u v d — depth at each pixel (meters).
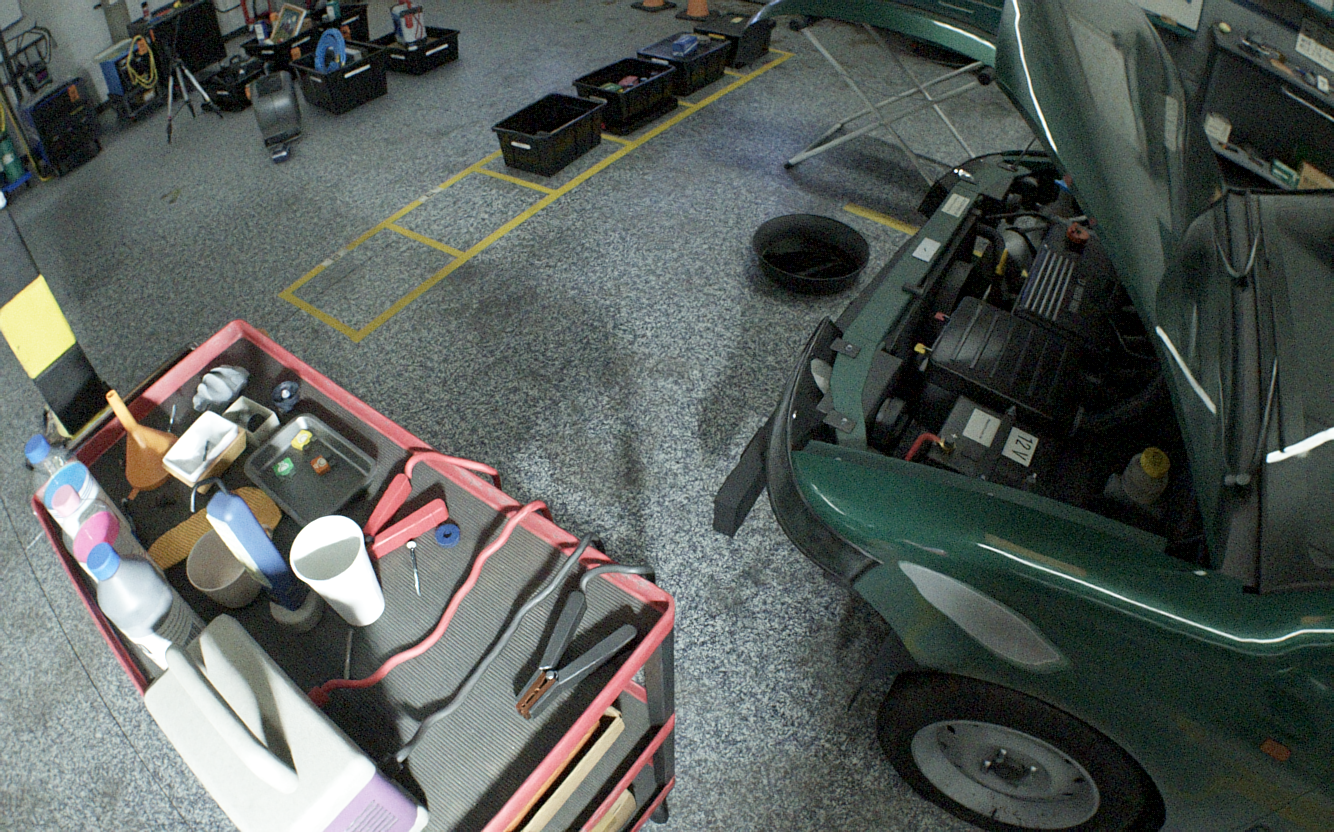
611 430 2.215
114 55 4.361
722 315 2.539
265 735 0.563
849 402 1.248
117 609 0.664
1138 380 1.374
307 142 3.781
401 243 2.949
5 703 1.583
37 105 3.686
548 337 2.500
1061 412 1.217
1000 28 0.640
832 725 1.598
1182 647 0.764
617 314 2.563
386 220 3.085
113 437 1.083
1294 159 3.099
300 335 2.595
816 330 1.432
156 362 2.566
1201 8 3.060
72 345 1.377
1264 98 3.134
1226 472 0.790
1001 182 1.760
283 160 3.635
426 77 4.281
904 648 1.232
